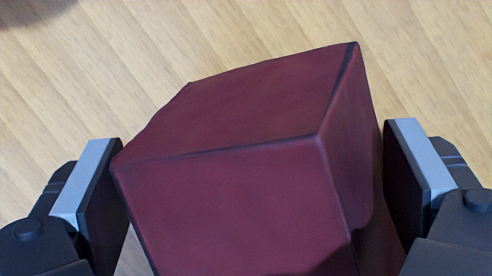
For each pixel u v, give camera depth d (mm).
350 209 134
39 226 110
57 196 132
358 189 142
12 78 200
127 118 195
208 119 145
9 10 188
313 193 126
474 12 152
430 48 159
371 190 153
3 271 101
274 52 171
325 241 131
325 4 161
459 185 125
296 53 167
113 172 138
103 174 133
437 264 87
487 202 107
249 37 171
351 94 145
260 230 134
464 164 133
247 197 131
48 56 192
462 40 155
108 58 187
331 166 123
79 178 130
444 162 134
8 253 105
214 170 130
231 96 155
